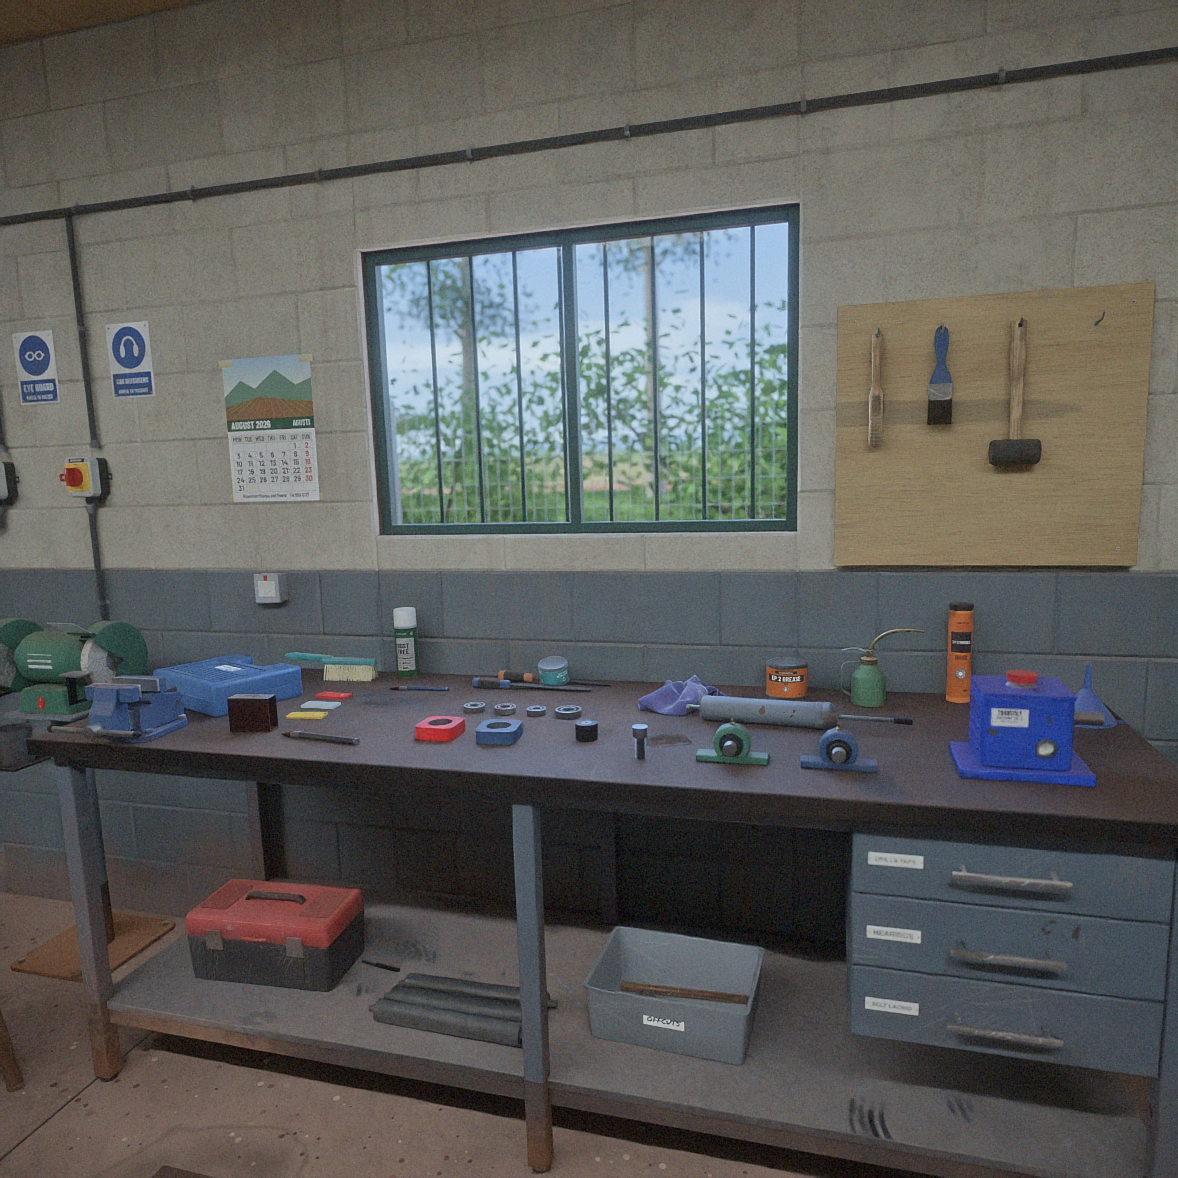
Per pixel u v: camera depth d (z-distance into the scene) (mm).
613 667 2346
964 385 1972
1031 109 1879
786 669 2080
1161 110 1817
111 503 2729
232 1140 1922
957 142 1927
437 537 2435
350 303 2395
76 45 2509
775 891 2316
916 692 2121
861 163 1988
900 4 1917
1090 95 1846
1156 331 1879
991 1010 1492
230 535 2622
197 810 2825
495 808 2514
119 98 2498
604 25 2097
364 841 2659
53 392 2719
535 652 2402
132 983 2176
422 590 2470
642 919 2439
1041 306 1905
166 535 2688
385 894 2600
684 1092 1737
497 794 1699
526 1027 1756
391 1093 2053
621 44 2093
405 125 2278
